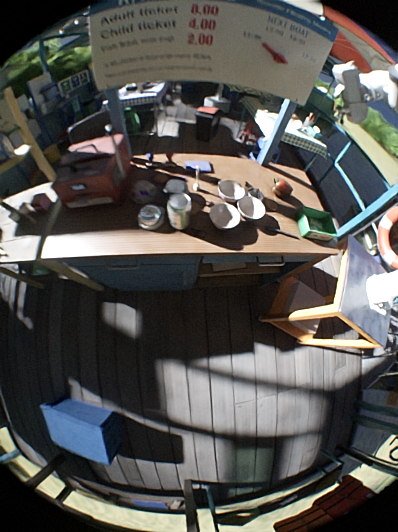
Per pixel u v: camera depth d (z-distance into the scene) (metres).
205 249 0.511
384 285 0.439
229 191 0.594
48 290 1.118
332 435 0.866
